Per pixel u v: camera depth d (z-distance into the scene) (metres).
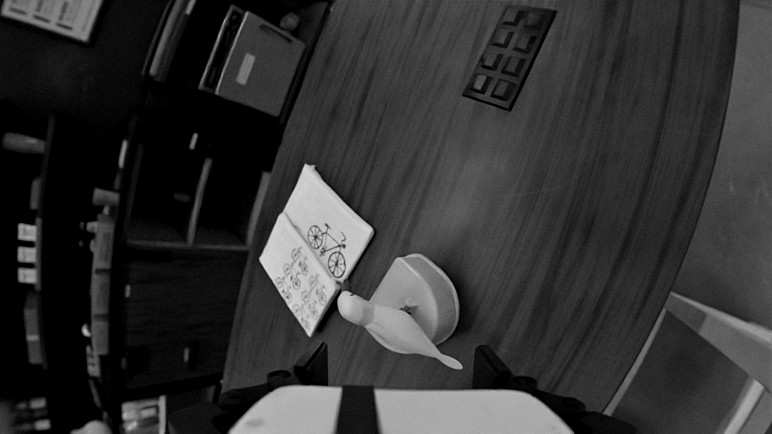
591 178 0.246
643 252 0.214
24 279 0.977
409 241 0.356
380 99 0.408
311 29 1.562
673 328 0.662
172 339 1.473
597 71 0.247
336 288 0.392
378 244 0.382
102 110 1.241
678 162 0.201
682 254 0.194
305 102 0.515
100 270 1.145
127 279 1.202
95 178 1.319
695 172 0.192
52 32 0.908
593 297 0.234
